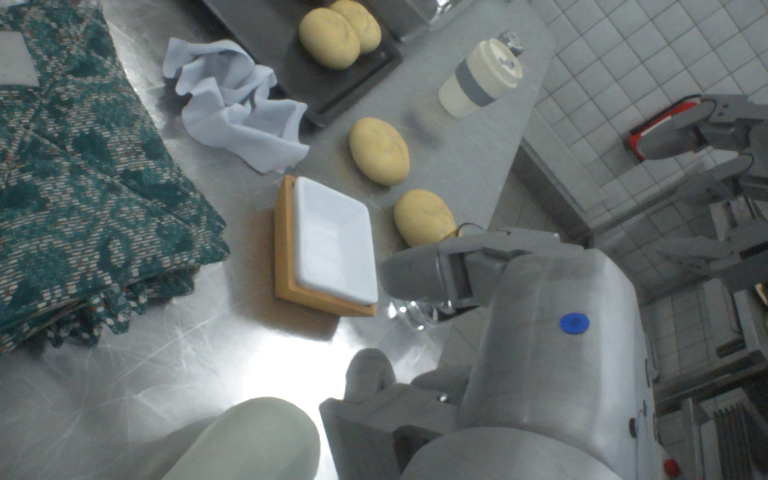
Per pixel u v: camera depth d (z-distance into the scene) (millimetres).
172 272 421
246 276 490
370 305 526
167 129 511
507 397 130
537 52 1608
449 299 232
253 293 486
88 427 345
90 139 376
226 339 446
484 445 110
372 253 544
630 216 3243
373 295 518
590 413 122
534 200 3487
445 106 960
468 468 104
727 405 2487
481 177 930
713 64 2808
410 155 800
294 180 538
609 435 121
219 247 419
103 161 377
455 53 1135
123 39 527
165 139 504
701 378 1924
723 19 2691
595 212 3405
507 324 147
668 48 2845
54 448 325
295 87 680
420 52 1012
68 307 332
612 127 3132
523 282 161
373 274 531
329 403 183
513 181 3419
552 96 3154
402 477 116
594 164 3264
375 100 808
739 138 344
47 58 379
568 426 119
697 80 2871
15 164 332
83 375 359
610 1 2828
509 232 227
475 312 2405
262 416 356
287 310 503
